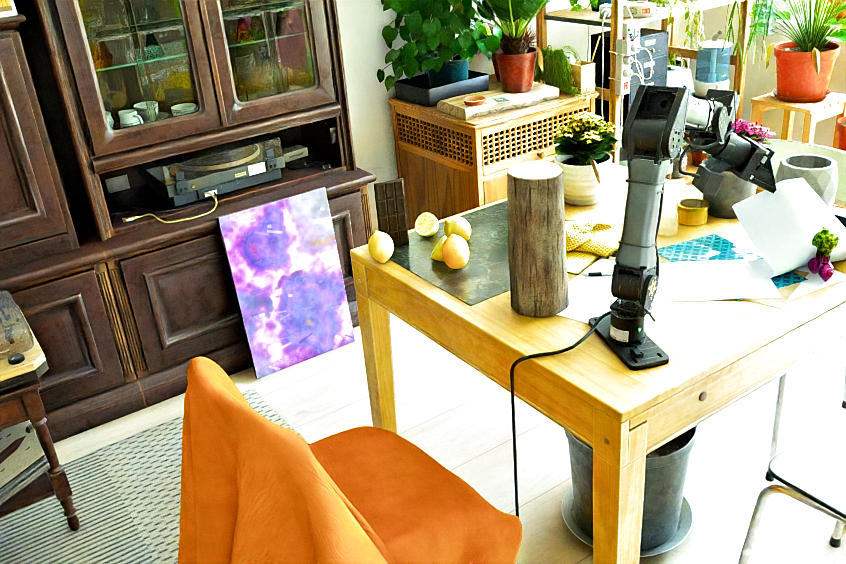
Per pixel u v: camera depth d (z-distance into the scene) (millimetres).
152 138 2650
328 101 2960
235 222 2773
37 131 2425
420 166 3529
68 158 2696
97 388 2733
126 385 2790
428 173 3492
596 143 2097
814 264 1702
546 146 3352
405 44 3251
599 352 1518
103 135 2562
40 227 2516
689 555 2049
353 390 2830
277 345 2954
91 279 2604
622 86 3405
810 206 1747
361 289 2046
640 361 1459
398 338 3125
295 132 3369
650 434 1424
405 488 1639
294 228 2896
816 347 1662
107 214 2665
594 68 3351
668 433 1455
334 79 2948
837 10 3121
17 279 2460
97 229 2645
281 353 2970
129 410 2801
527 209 1558
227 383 1510
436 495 1606
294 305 2958
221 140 2782
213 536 1543
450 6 3291
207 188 2845
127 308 2711
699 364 1457
